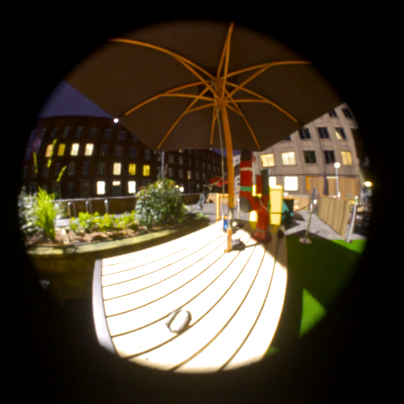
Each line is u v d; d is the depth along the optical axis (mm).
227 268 435
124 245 746
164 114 855
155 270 416
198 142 1428
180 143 1443
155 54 188
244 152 652
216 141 1399
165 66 313
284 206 2712
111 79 220
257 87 450
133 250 825
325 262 453
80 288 282
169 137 1321
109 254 639
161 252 598
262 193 702
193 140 1387
